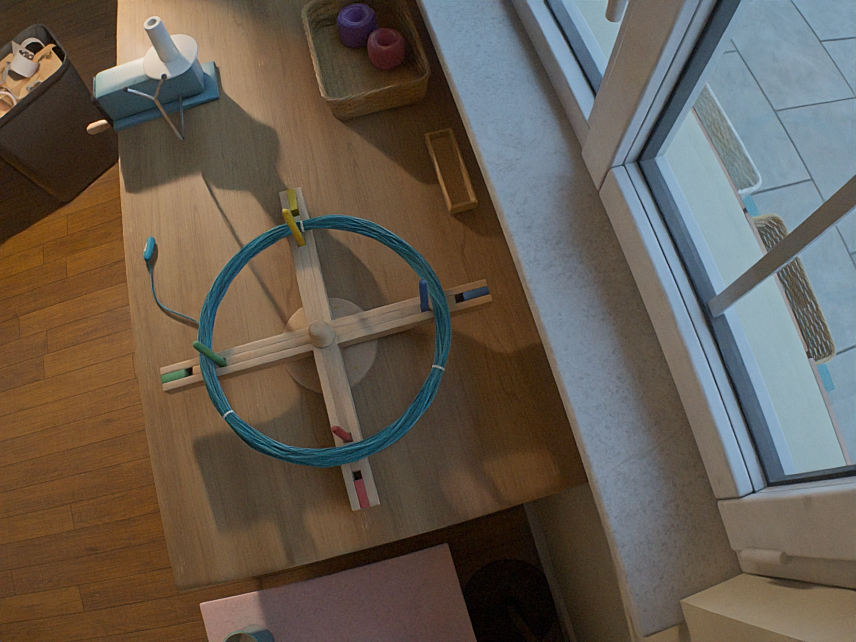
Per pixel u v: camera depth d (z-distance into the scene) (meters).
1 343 1.739
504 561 1.530
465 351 0.944
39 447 1.636
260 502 0.873
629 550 0.644
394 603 1.090
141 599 1.506
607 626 1.015
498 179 0.789
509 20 0.879
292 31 1.152
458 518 0.866
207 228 1.014
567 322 0.728
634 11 0.512
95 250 1.837
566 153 0.802
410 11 1.165
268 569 0.842
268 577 1.535
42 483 1.602
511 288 0.976
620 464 0.674
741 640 0.480
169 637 1.475
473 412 0.915
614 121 0.630
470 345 0.947
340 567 1.545
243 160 1.056
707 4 0.442
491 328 0.956
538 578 1.514
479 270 0.986
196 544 0.851
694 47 0.496
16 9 2.227
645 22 0.501
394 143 1.063
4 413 1.667
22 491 1.592
